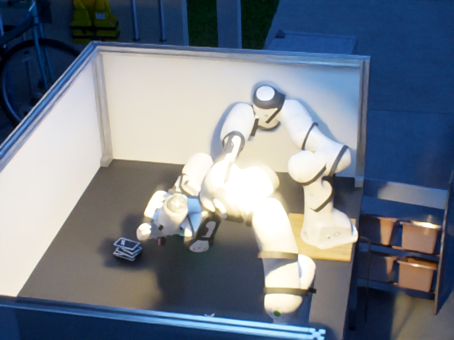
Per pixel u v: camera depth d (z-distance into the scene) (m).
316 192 3.362
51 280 3.338
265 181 2.642
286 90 3.785
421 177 5.491
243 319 3.116
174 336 2.242
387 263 4.319
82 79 3.771
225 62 3.777
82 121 3.806
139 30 6.149
